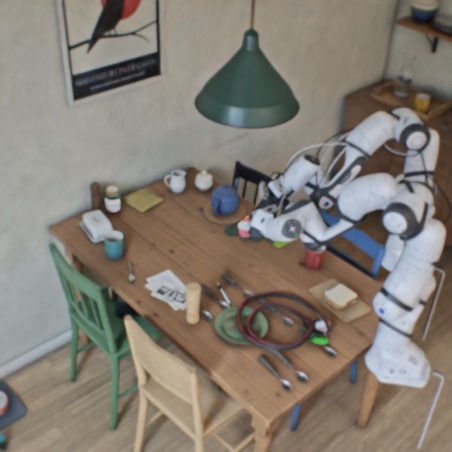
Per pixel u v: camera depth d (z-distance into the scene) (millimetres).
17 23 2387
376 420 3063
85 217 2877
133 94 2912
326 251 2854
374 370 2301
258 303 2569
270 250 2844
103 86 2769
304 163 2406
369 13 3830
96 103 2797
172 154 3263
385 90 4037
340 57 3841
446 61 3891
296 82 3669
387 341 2218
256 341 2355
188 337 2408
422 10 3680
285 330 2456
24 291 3027
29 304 3087
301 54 3582
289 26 3406
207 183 3163
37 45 2482
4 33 2371
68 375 3207
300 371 2297
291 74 3605
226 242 2877
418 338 3503
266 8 3227
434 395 3196
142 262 2744
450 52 3850
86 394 3118
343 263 2791
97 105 2806
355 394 3181
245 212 3051
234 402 2538
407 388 3224
